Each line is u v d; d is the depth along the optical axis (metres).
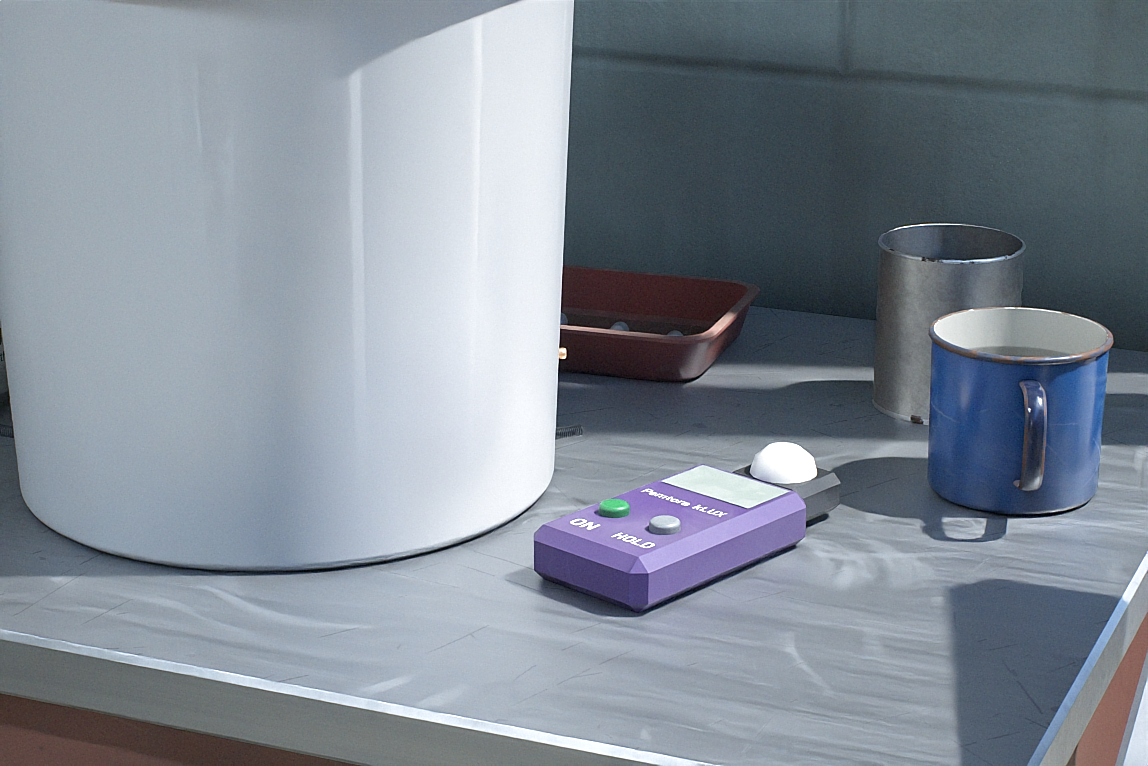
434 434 1.122
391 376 1.101
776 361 1.422
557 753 0.965
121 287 1.084
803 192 1.519
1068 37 1.429
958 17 1.451
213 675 1.021
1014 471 1.180
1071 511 1.196
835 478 1.181
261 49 1.036
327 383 1.091
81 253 1.088
